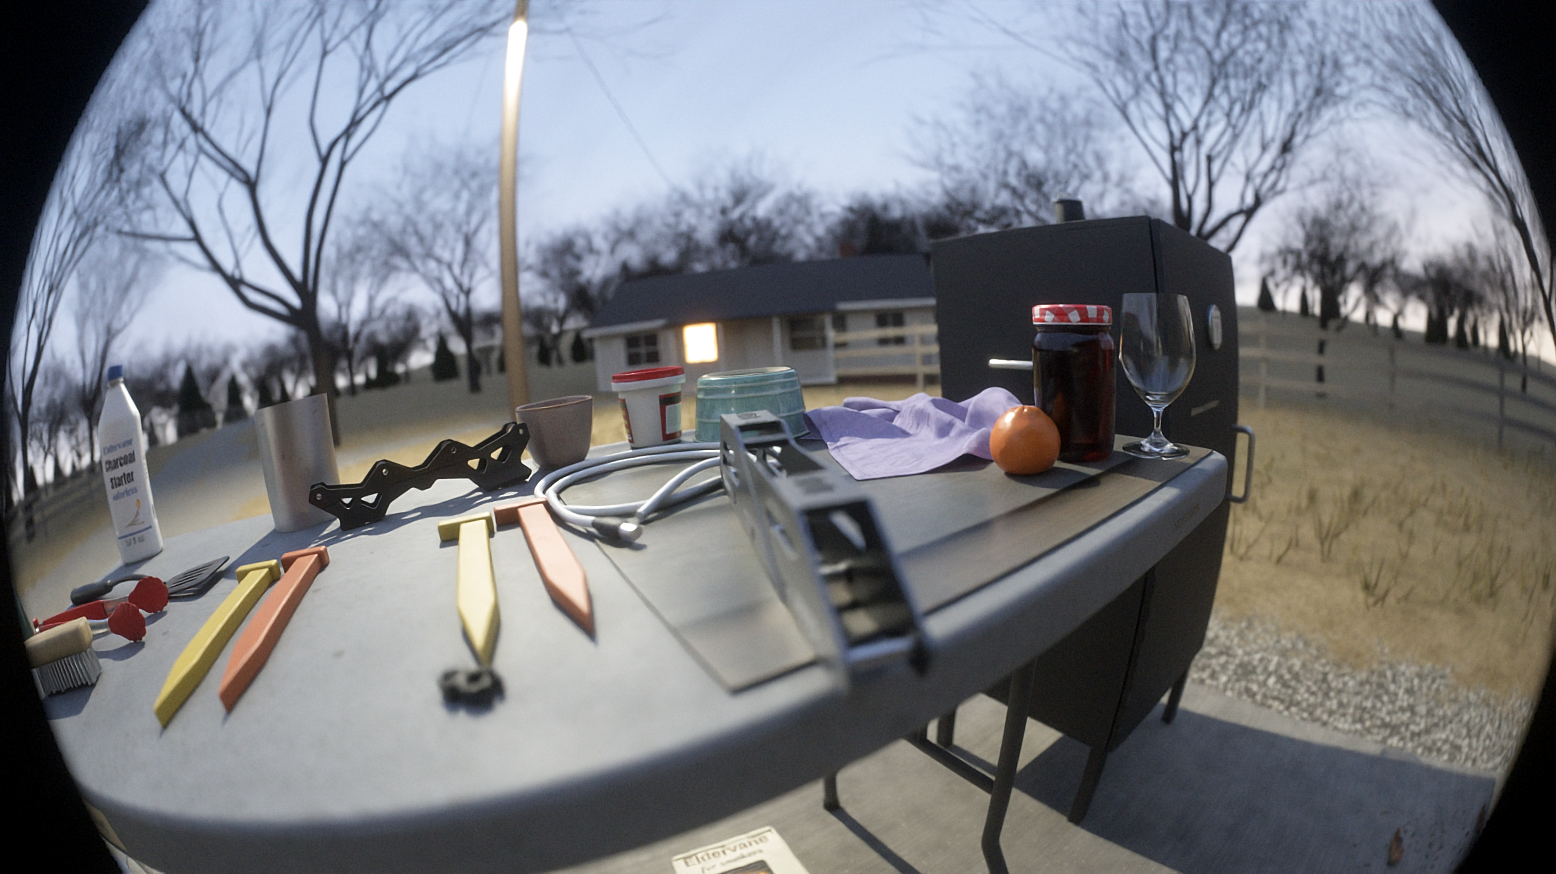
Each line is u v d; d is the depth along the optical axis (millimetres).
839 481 248
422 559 337
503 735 163
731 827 909
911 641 186
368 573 309
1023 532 311
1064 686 798
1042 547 287
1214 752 822
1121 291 624
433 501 498
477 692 180
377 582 294
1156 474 388
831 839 863
